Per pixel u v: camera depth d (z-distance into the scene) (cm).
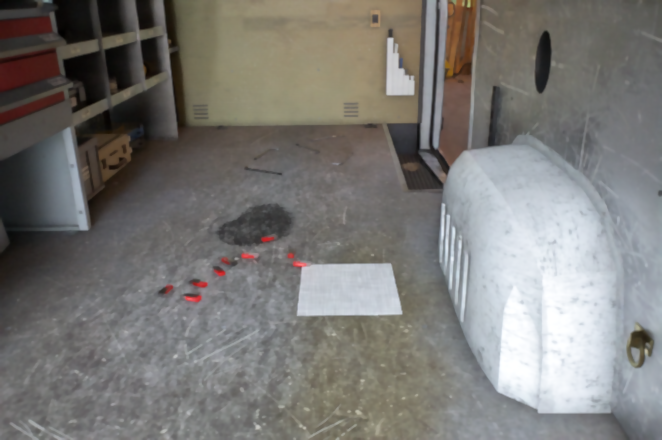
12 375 126.6
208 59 343.8
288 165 274.7
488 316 121.4
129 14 263.5
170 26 337.7
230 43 340.3
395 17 333.5
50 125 177.6
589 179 121.5
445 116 711.9
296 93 349.8
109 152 261.1
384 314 147.4
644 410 100.3
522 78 166.2
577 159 127.7
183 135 336.0
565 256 111.1
